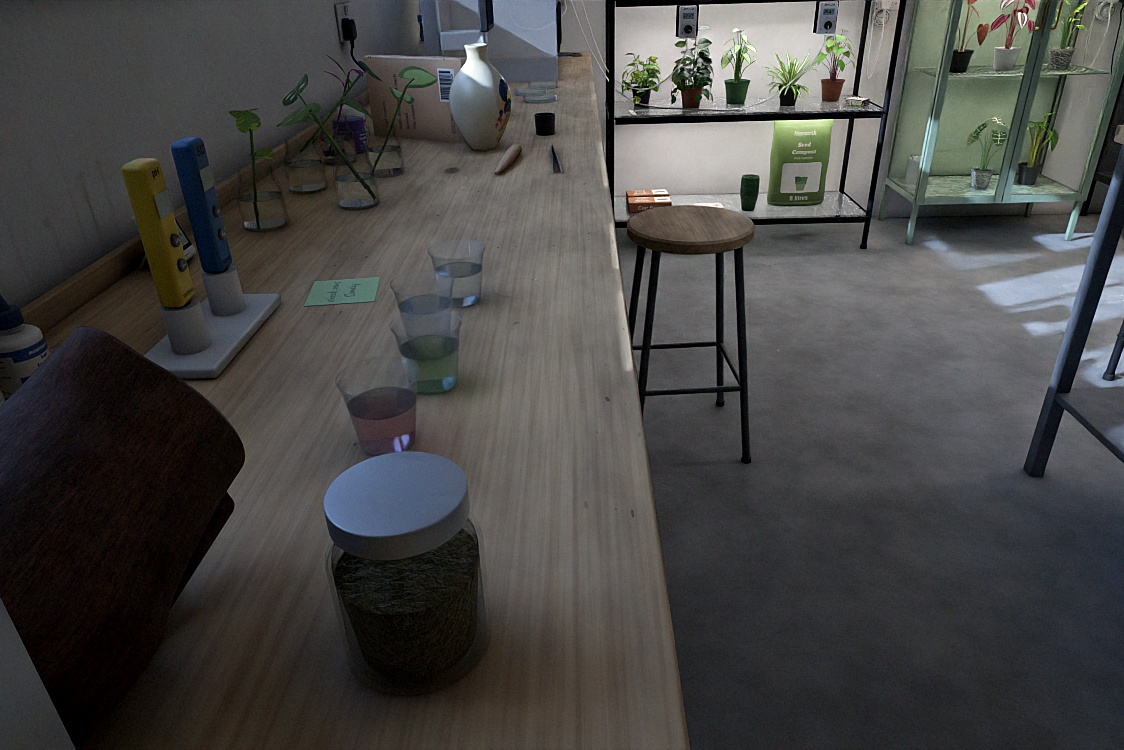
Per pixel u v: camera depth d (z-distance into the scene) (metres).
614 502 0.533
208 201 0.759
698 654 1.556
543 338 0.767
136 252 0.980
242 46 1.384
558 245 1.013
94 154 0.957
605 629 0.433
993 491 1.993
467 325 0.799
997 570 1.742
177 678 0.411
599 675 0.405
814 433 2.256
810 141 3.569
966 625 1.603
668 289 3.256
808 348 2.738
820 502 1.973
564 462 0.577
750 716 1.427
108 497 0.339
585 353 0.735
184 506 0.369
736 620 1.633
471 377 0.699
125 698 0.401
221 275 0.789
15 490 0.321
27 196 0.840
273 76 1.522
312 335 0.788
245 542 0.507
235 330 0.775
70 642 0.316
